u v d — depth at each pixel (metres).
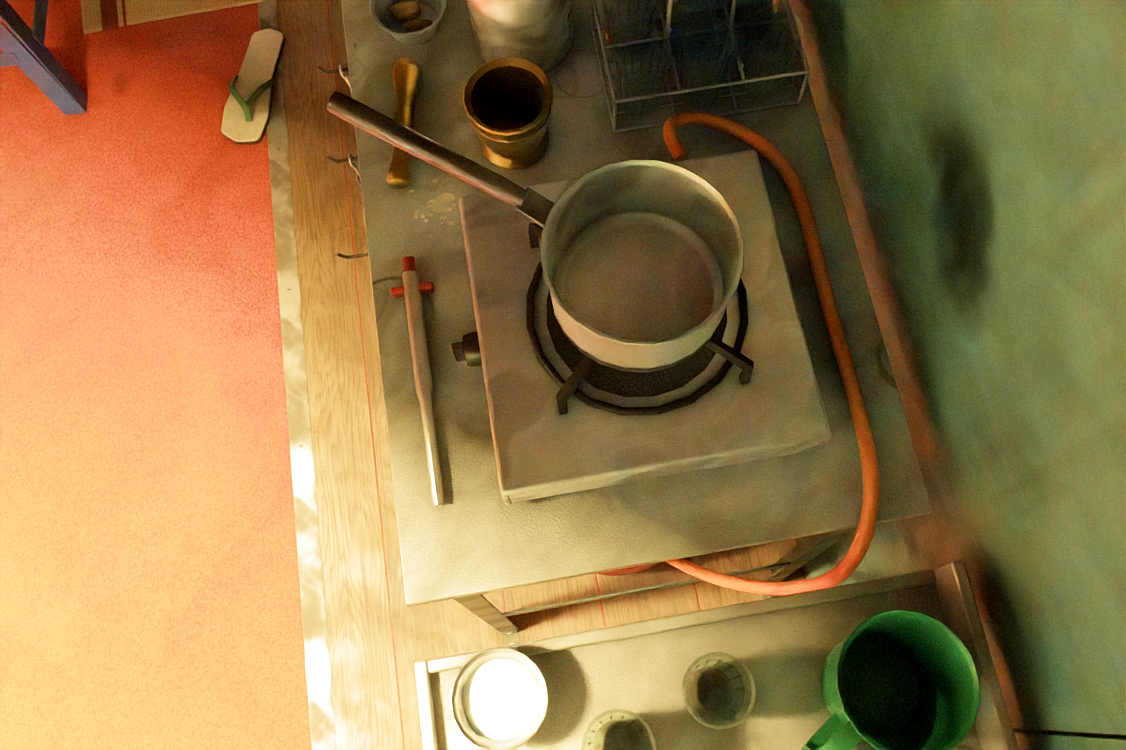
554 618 1.656
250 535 1.712
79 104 1.979
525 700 0.894
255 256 1.889
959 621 0.897
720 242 0.873
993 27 0.745
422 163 1.085
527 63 1.023
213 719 1.613
